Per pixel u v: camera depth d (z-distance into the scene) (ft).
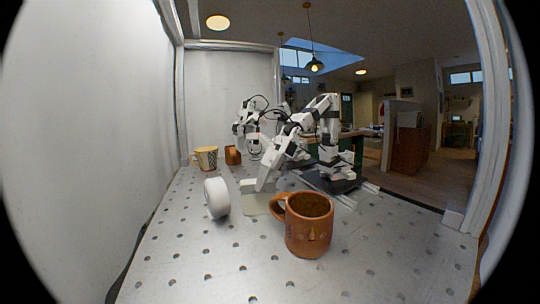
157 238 0.674
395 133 6.723
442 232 0.435
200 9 4.824
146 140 1.032
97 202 0.403
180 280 0.438
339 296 0.353
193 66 2.309
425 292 0.218
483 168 0.317
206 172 1.875
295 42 11.838
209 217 0.952
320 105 1.093
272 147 1.050
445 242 0.370
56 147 0.257
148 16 0.940
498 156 0.247
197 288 0.415
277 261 0.583
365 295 0.323
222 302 0.366
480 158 0.361
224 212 0.896
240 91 2.656
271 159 0.928
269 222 0.902
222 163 2.261
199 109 2.402
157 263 0.500
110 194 0.498
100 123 0.495
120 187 0.615
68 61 0.290
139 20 0.817
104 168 0.493
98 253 0.313
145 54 0.997
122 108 0.729
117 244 0.434
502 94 0.221
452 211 0.447
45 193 0.182
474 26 0.293
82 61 0.358
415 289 0.252
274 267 0.548
